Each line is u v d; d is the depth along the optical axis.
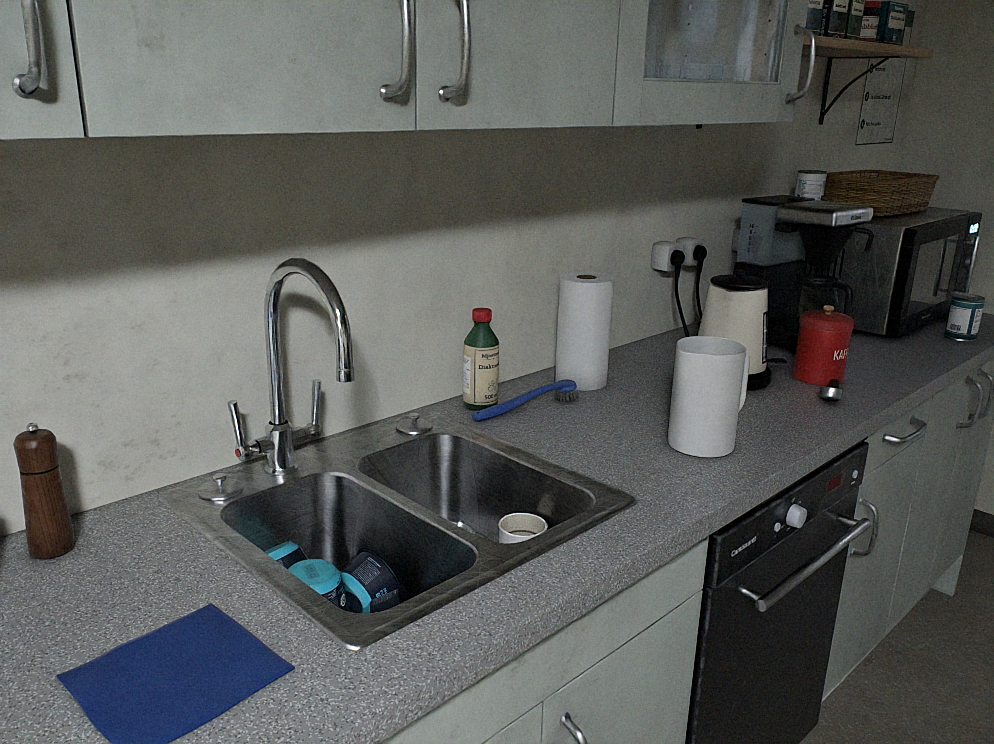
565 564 1.108
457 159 1.553
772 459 1.441
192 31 0.836
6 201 1.053
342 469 1.361
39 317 1.113
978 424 2.381
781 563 1.571
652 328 2.150
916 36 2.841
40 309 1.112
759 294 1.738
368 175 1.423
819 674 1.889
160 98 0.830
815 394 1.758
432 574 1.217
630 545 1.158
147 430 1.257
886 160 2.921
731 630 1.484
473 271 1.652
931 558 2.379
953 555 2.552
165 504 1.240
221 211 1.255
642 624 1.272
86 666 0.891
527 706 1.104
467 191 1.590
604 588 1.091
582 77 1.250
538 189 1.726
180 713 0.829
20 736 0.801
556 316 1.867
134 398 1.231
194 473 1.330
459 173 1.565
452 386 1.690
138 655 0.910
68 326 1.142
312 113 0.951
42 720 0.821
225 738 0.803
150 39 0.810
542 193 1.737
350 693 0.865
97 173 1.120
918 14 2.809
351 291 1.457
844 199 2.262
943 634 2.487
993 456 2.986
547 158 1.722
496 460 1.448
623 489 1.320
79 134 0.787
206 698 0.850
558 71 1.211
